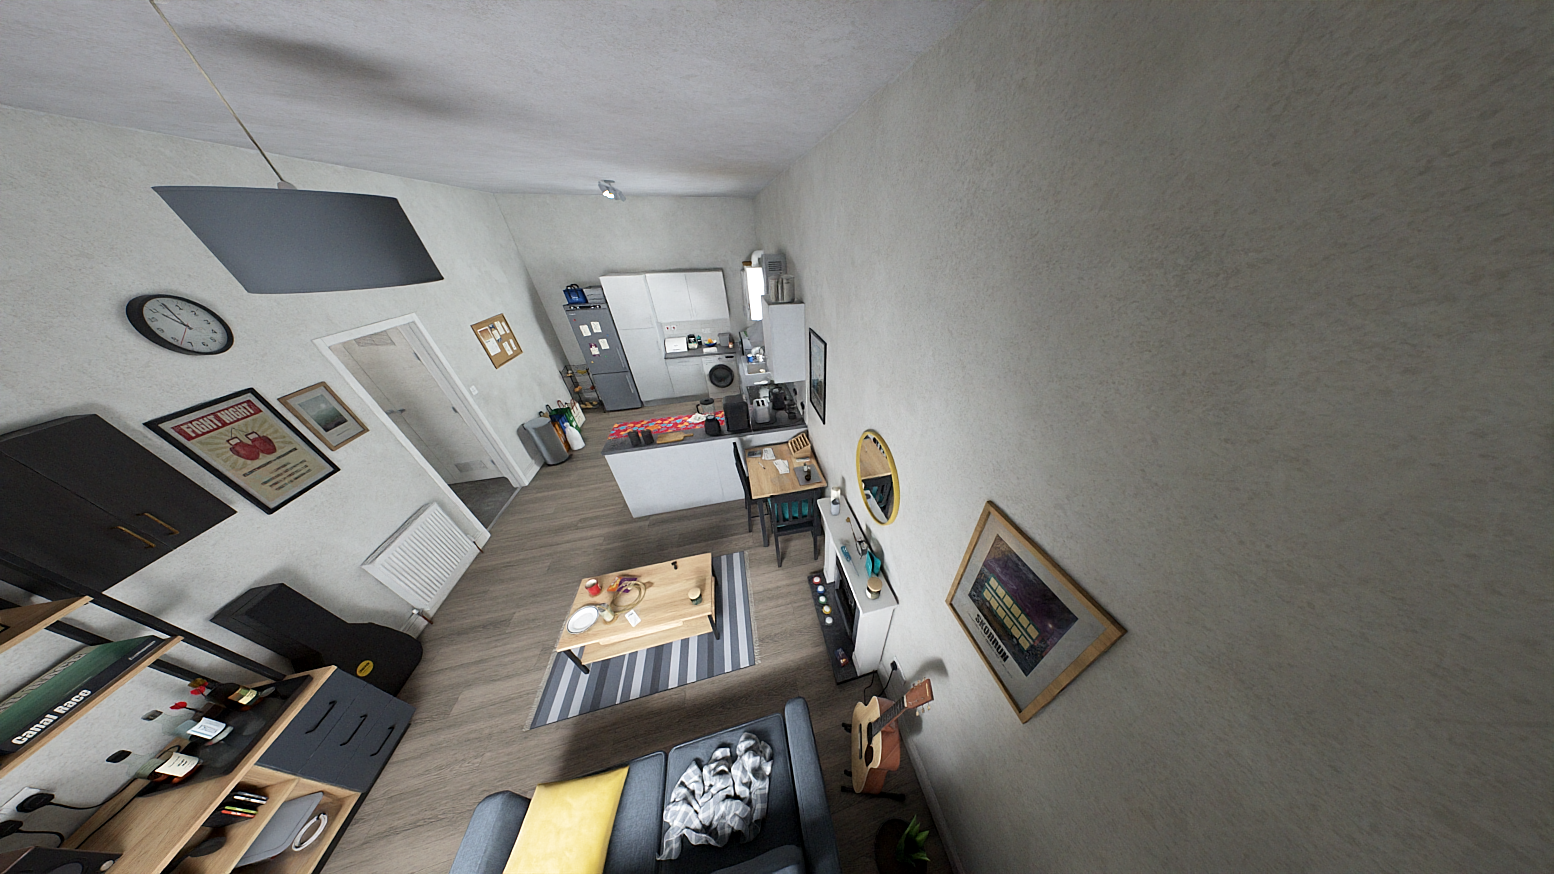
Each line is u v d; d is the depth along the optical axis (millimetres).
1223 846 574
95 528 1367
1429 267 336
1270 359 443
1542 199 286
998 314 871
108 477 1412
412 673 2387
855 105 1413
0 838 1153
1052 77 655
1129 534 644
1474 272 316
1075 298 676
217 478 1756
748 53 998
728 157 2379
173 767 1359
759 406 3672
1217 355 491
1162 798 659
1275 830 508
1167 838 661
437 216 3446
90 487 1370
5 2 765
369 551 2387
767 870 1157
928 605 1502
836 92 1280
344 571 2227
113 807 1324
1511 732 331
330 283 878
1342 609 418
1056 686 849
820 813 1398
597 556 3244
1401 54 333
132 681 1440
